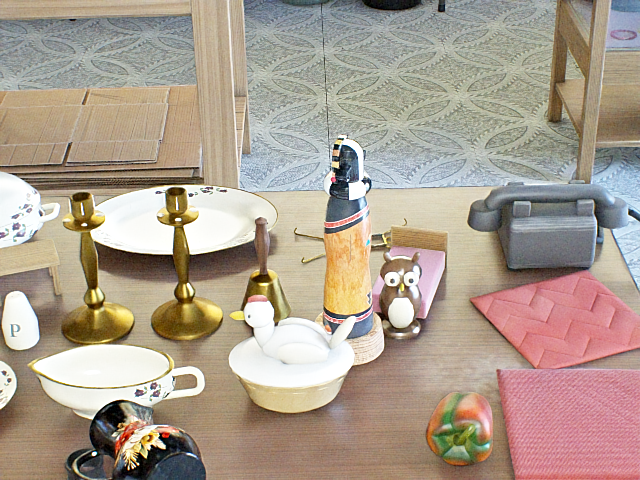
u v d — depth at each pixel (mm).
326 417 1467
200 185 1955
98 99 3556
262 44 4625
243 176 3660
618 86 3853
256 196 1919
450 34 4679
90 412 1454
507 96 4147
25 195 1805
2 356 1592
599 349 1571
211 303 1677
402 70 4370
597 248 1804
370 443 1423
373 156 3762
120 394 1430
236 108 3610
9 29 4824
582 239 1719
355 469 1384
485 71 4346
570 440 1406
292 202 1949
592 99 3421
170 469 1277
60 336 1630
